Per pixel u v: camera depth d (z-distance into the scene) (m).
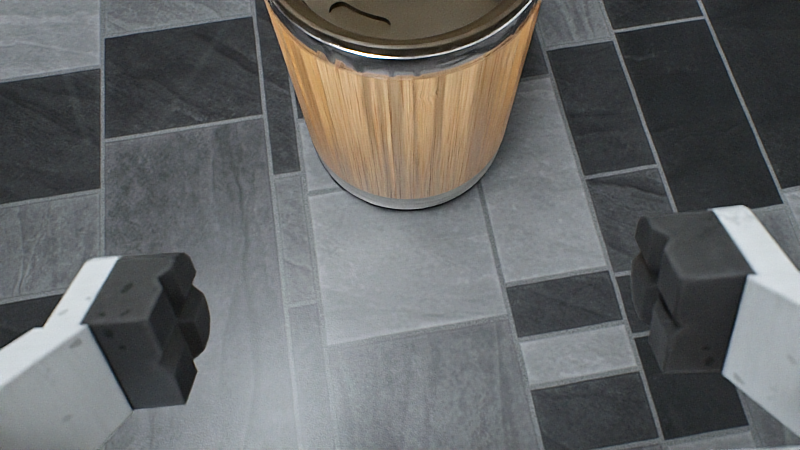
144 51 0.303
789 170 0.274
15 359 0.082
